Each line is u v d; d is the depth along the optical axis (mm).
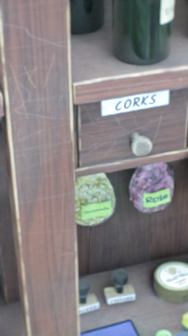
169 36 805
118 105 841
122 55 809
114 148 877
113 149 877
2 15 700
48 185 838
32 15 709
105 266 1348
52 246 895
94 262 1333
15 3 697
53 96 771
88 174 887
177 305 1275
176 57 829
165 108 865
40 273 915
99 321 1244
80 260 1319
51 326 980
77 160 880
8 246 1204
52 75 755
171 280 1288
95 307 1260
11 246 1206
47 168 823
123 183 1244
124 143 877
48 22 719
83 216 1156
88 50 849
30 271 908
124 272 1256
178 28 906
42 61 742
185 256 1391
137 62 804
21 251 885
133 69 802
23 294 933
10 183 844
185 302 1281
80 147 860
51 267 915
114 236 1310
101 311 1266
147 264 1372
